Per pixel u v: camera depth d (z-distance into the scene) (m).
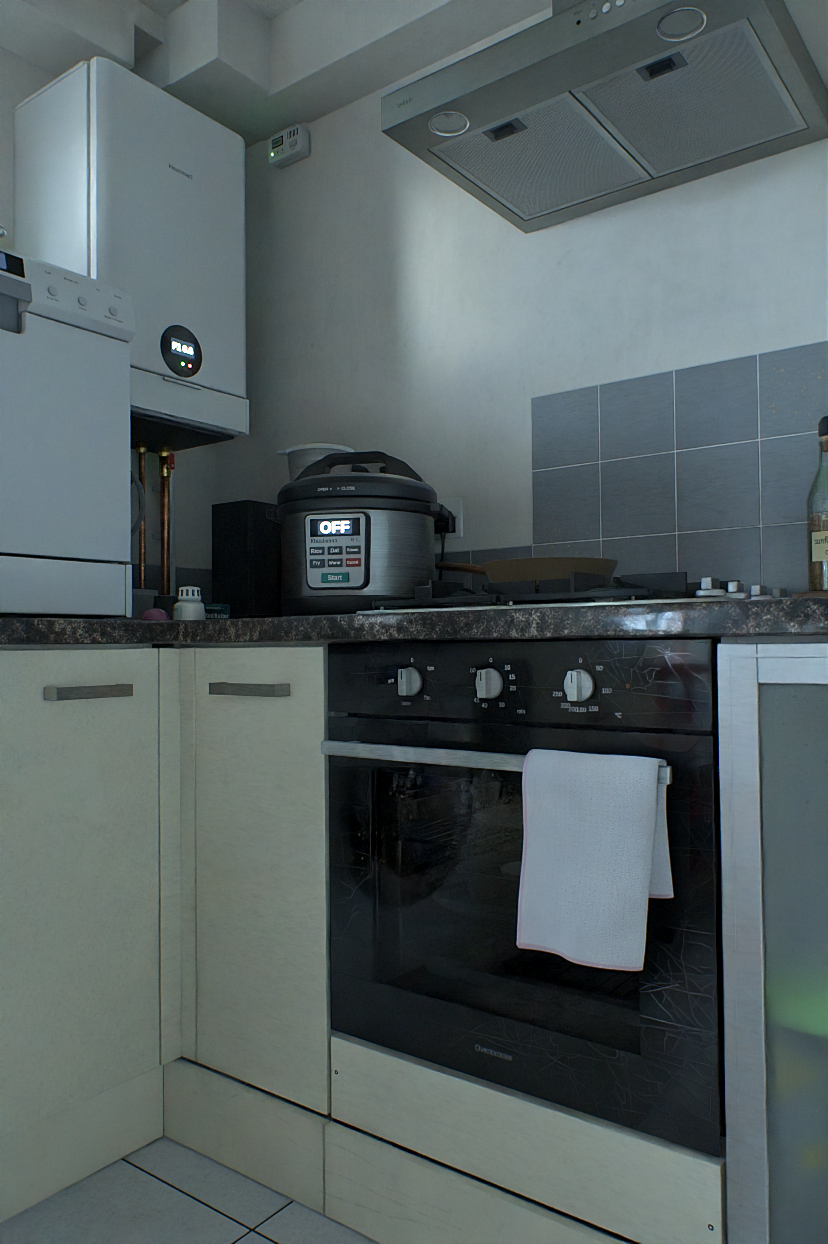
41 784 1.387
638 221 1.738
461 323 1.980
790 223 1.570
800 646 0.981
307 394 2.255
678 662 1.062
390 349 2.098
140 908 1.525
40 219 1.939
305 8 2.081
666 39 1.273
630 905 1.021
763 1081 0.999
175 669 1.595
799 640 1.001
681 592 1.208
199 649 1.573
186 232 1.982
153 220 1.912
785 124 1.496
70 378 1.518
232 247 2.088
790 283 1.569
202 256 2.017
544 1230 1.144
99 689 1.436
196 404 1.995
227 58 2.043
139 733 1.532
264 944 1.468
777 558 1.568
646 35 1.269
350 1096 1.354
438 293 2.018
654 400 1.705
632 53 1.308
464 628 1.219
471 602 1.295
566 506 1.813
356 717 1.392
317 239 2.242
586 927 1.038
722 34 1.272
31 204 1.961
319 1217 1.366
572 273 1.820
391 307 2.098
